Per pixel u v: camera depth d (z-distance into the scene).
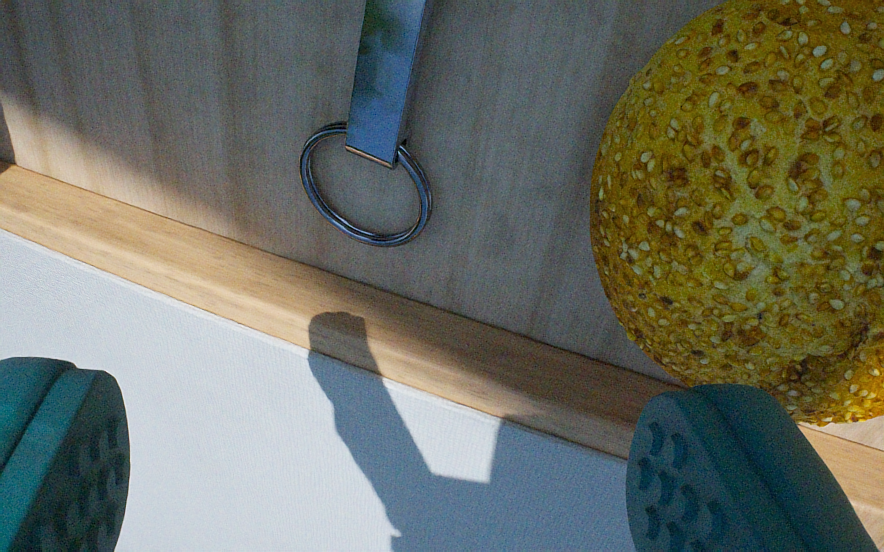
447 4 0.123
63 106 0.177
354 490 0.200
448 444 0.168
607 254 0.114
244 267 0.175
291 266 0.177
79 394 0.053
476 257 0.157
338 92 0.144
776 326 0.095
